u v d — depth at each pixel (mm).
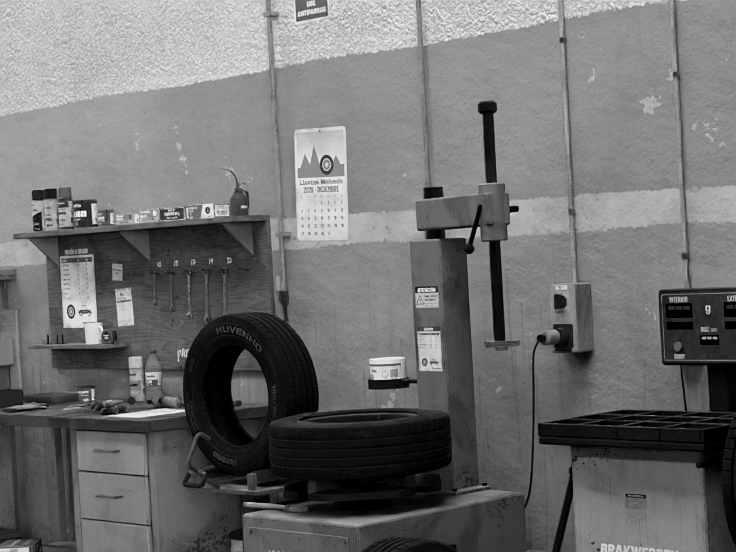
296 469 5759
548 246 6370
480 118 6571
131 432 7522
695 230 5920
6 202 8812
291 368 6570
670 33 5954
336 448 5687
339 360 7167
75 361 8421
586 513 5357
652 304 6058
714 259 5872
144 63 7978
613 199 6155
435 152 6740
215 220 7366
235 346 6966
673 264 5989
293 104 7291
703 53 5865
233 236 7418
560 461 6377
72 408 7740
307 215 7258
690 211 5930
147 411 7356
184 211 7608
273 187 7401
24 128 8671
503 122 6493
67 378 8512
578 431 5288
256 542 5913
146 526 7040
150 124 7967
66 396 8159
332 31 7108
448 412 6182
